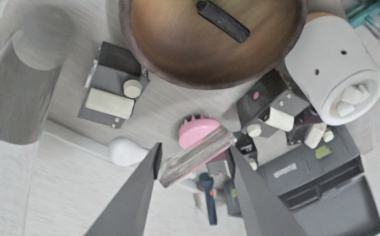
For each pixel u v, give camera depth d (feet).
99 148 1.610
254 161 1.683
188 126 1.445
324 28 0.856
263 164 2.172
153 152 0.491
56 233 1.104
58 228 1.131
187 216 2.023
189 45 1.015
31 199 1.090
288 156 2.029
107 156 1.631
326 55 0.821
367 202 2.034
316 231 2.311
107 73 0.940
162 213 1.824
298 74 0.975
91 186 1.462
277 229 0.264
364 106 0.900
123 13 0.673
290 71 1.055
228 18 0.905
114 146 1.493
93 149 1.564
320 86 0.843
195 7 0.926
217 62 1.036
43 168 1.247
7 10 0.798
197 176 2.209
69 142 1.436
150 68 0.849
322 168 1.761
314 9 1.007
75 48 1.039
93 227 0.266
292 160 1.985
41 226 1.056
